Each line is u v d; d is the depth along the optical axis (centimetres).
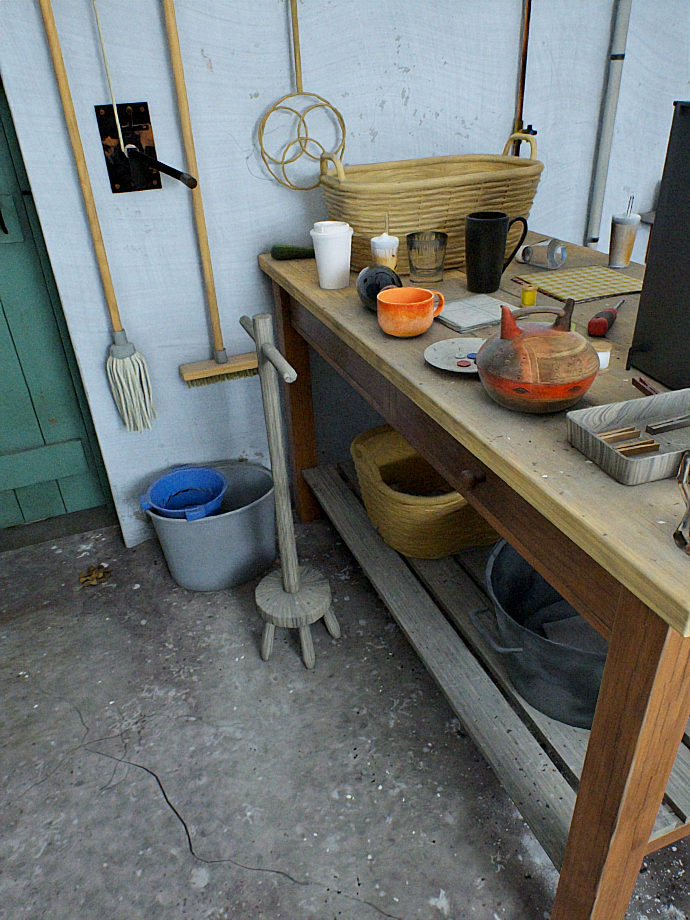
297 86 160.7
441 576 159.9
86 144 155.3
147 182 162.8
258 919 115.6
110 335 177.2
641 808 82.0
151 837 129.0
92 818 132.9
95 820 132.5
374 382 133.0
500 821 128.2
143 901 119.1
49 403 206.3
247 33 156.5
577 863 93.0
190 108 159.4
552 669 114.0
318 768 139.9
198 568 184.5
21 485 212.9
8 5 138.9
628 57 193.2
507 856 122.5
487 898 116.6
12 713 156.1
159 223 168.7
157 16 148.8
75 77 148.7
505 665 135.5
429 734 145.5
